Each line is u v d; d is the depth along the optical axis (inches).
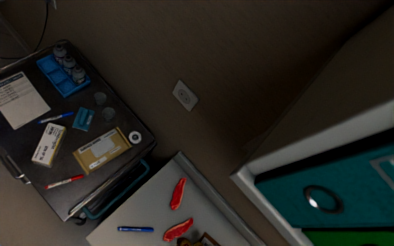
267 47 18.05
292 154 6.34
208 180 39.21
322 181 5.82
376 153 4.42
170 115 35.12
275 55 17.98
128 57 33.67
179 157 39.79
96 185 36.04
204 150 34.23
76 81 39.43
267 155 7.09
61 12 40.68
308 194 6.37
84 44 41.80
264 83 20.21
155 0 23.33
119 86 41.86
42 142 33.93
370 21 12.67
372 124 4.41
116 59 36.60
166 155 45.60
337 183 5.52
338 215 6.09
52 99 38.56
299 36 15.90
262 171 7.70
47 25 49.65
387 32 7.70
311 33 15.25
